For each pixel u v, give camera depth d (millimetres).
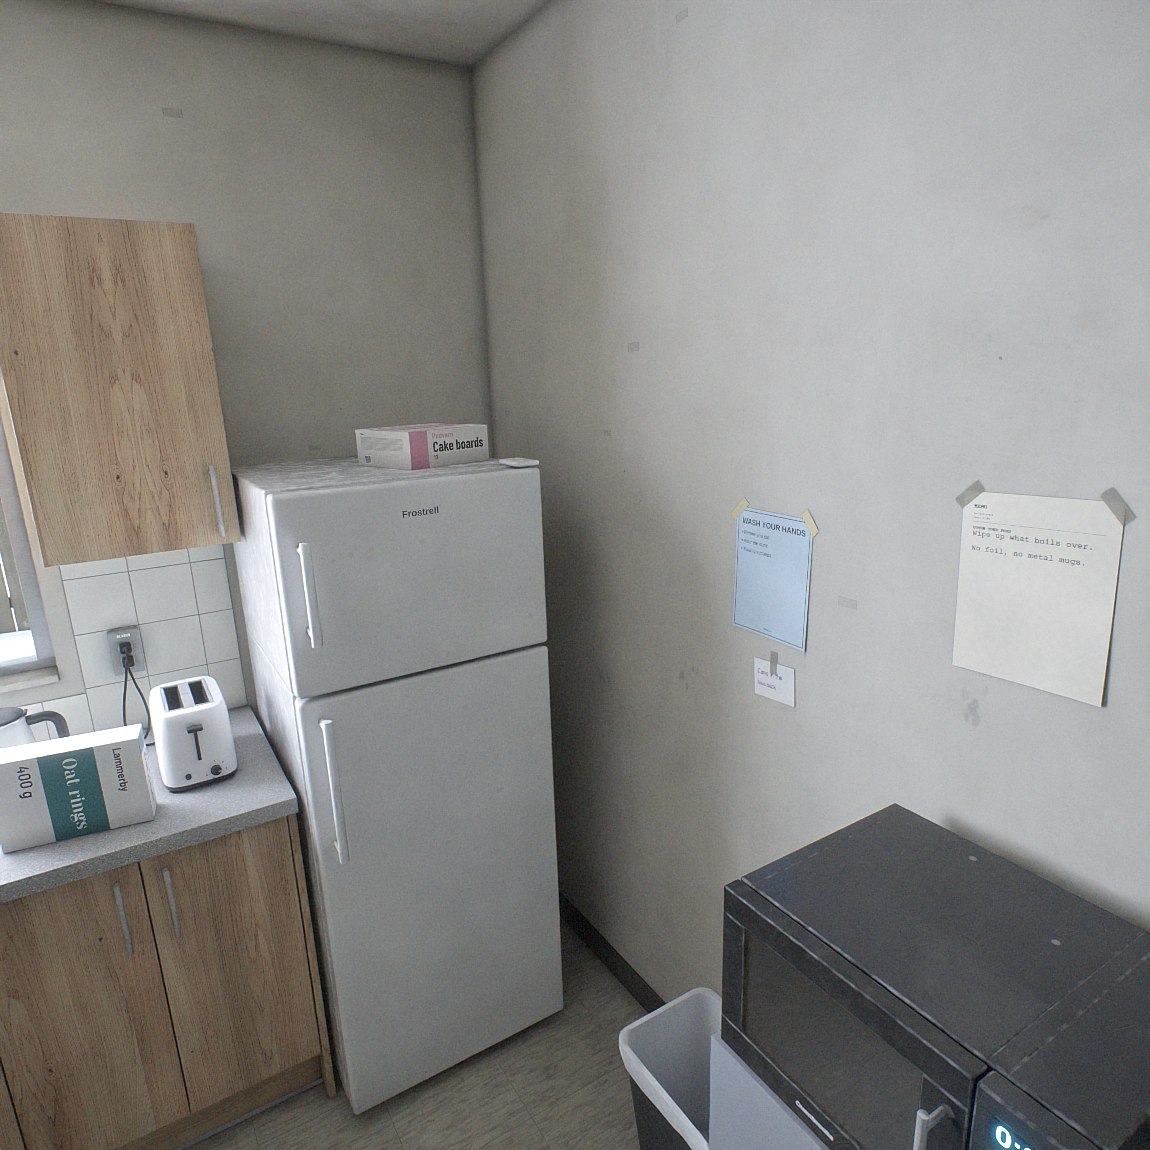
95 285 1612
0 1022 1569
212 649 2188
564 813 2516
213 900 1748
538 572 1873
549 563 2322
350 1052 1875
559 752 2474
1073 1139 727
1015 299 1052
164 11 1827
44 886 1524
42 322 1579
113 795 1641
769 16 1320
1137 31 889
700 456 1658
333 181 2106
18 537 1953
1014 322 1058
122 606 2047
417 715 1781
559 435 2148
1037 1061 806
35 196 1783
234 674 2234
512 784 1963
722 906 1857
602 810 2293
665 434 1747
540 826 2039
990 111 1040
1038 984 905
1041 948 960
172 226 1662
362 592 1652
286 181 2046
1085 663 1049
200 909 1737
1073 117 958
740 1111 1162
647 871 2129
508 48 2045
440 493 1698
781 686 1560
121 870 1631
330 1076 2006
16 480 1874
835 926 1010
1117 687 1022
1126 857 1048
